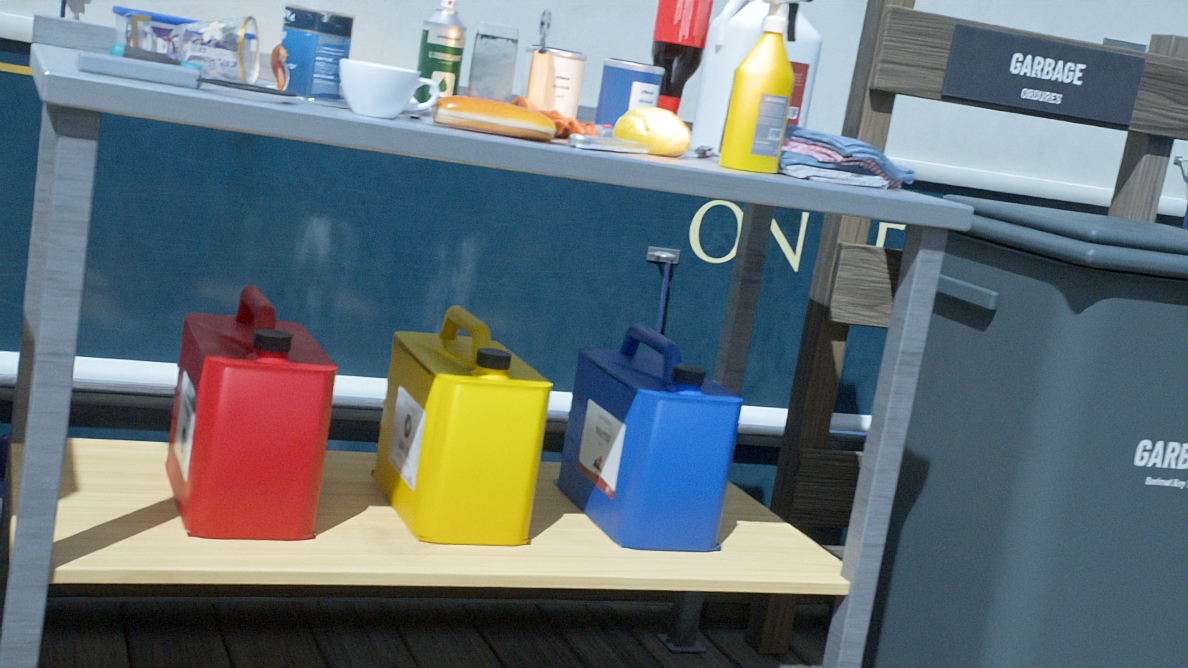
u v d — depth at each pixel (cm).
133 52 177.9
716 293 304.7
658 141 200.2
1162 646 233.7
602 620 273.4
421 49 220.2
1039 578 222.0
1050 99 263.0
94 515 192.1
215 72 189.0
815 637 283.5
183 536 189.5
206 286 266.6
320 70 188.4
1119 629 229.7
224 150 262.6
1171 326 217.8
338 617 254.7
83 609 242.4
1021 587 222.7
